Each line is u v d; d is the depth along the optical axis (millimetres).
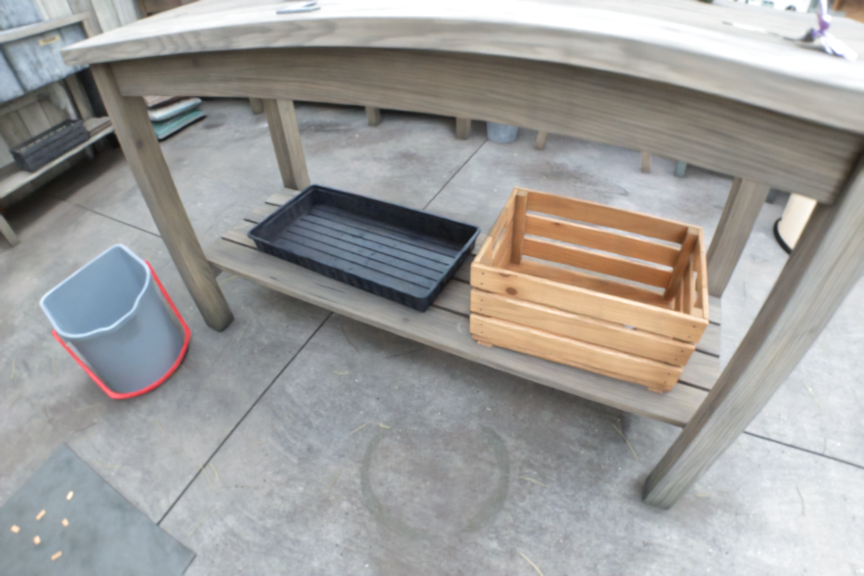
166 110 2367
